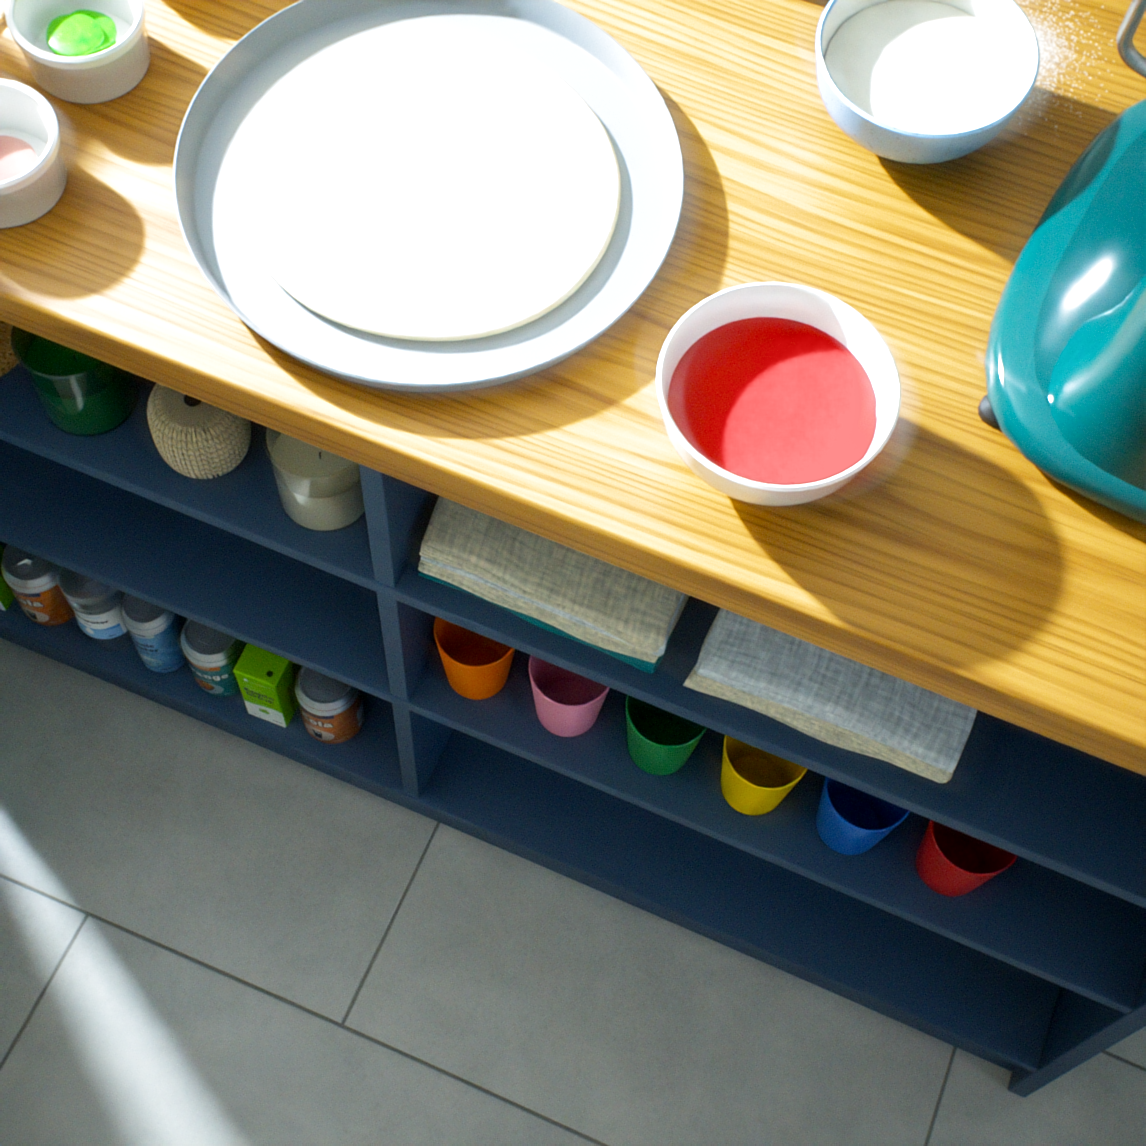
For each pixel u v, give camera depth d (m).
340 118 1.196
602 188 1.179
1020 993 1.757
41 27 1.222
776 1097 1.818
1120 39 1.102
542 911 1.894
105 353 1.150
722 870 1.800
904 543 1.082
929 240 1.184
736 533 1.080
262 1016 1.836
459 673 1.505
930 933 1.780
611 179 1.183
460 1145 1.786
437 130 1.195
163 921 1.876
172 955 1.860
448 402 1.115
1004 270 1.175
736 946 1.869
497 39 1.243
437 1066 1.819
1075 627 1.060
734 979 1.870
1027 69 1.176
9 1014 1.829
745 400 1.076
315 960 1.863
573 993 1.857
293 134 1.189
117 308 1.136
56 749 1.956
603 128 1.204
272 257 1.144
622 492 1.090
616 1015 1.848
